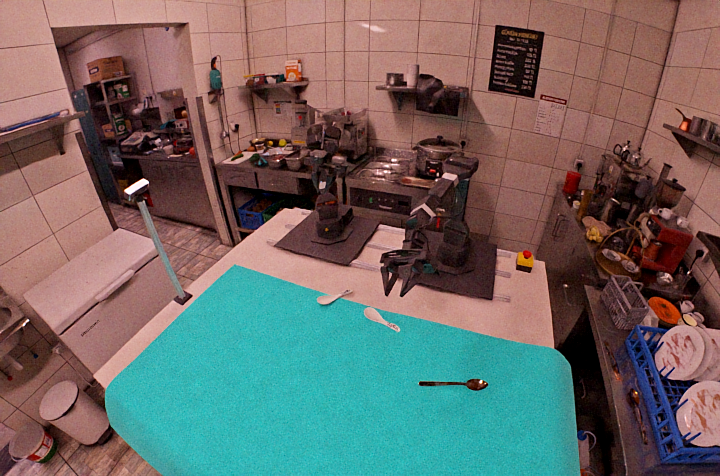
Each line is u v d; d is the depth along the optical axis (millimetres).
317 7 1967
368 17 1946
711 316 983
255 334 888
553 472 572
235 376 752
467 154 2376
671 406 734
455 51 1953
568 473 581
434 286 1109
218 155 2344
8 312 825
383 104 2322
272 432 636
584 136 2017
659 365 856
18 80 755
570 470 592
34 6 703
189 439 569
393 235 1429
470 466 602
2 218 822
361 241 1325
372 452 625
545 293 1135
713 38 1018
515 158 2281
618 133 1915
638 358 874
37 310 854
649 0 1334
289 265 1198
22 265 942
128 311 1209
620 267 1331
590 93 1834
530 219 2527
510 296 1085
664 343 880
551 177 2274
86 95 2466
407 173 2164
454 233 1163
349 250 1264
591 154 2072
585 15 1547
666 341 876
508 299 1078
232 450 574
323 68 2257
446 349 898
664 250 1294
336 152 2335
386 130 2442
